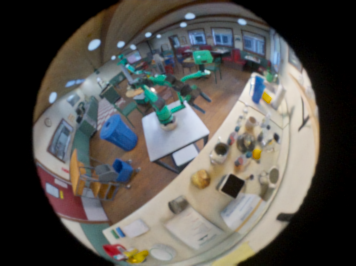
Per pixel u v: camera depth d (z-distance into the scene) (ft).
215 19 4.053
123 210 3.765
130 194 4.364
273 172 0.798
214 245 0.600
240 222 0.482
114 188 4.565
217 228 0.846
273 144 1.090
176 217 1.181
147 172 4.948
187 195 1.439
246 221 0.451
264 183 0.922
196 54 1.052
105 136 4.204
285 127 1.145
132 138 5.903
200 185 1.388
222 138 1.844
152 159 1.911
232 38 6.552
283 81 1.445
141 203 3.945
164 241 0.886
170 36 13.227
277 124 1.449
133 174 5.082
